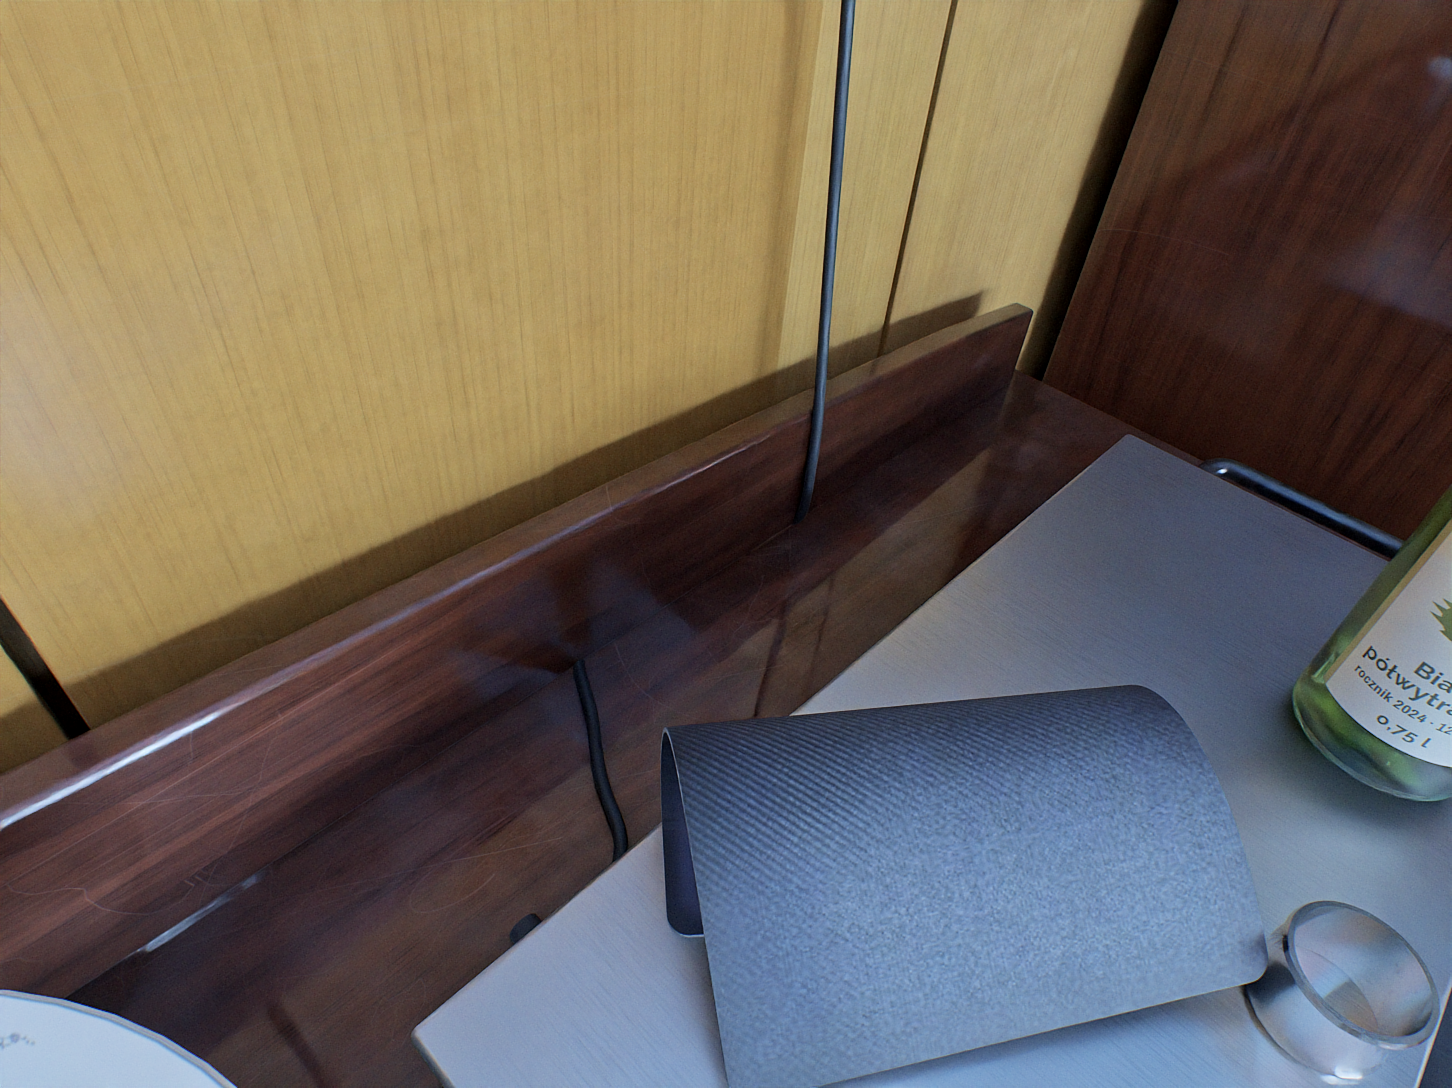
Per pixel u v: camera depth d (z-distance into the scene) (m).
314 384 0.314
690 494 0.440
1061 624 0.431
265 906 0.348
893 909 0.281
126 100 0.233
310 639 0.326
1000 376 0.659
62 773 0.276
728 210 0.421
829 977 0.275
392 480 0.360
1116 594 0.449
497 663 0.397
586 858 0.374
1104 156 0.702
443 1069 0.270
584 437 0.431
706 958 0.300
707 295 0.442
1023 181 0.624
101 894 0.304
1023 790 0.298
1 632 0.294
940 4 0.456
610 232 0.376
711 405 0.493
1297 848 0.351
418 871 0.364
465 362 0.356
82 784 0.277
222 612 0.335
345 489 0.346
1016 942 0.283
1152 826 0.296
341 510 0.350
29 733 0.304
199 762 0.305
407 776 0.395
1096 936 0.286
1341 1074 0.288
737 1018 0.270
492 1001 0.285
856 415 0.524
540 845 0.376
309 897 0.352
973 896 0.284
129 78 0.231
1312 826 0.359
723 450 0.447
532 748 0.411
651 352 0.434
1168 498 0.512
